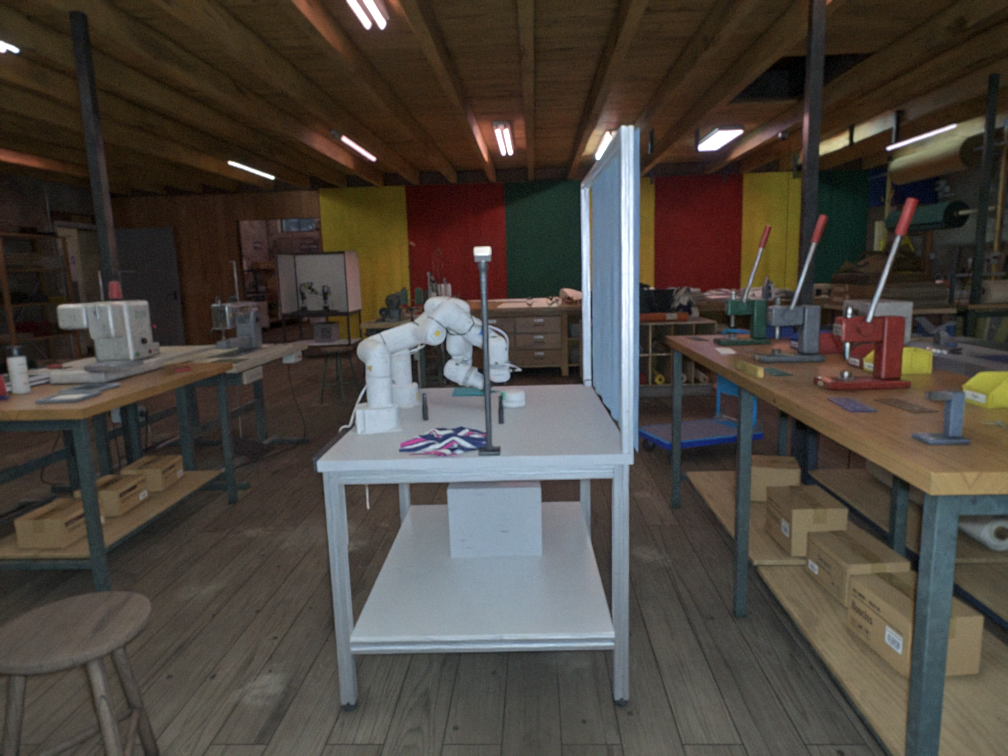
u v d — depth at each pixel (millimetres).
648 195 10527
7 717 1462
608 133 7889
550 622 1933
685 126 7111
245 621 2445
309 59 4947
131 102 5987
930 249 10565
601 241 2453
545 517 2751
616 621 1864
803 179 3268
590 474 1795
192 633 2373
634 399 1806
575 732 1809
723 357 2552
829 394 1788
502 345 2278
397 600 2090
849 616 1915
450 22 4299
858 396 1750
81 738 1595
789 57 16183
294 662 2176
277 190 10802
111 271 3654
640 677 2042
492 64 5199
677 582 2645
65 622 1498
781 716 1848
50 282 9558
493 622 1943
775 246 10577
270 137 7640
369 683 2053
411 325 2250
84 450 2497
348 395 6957
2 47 4263
